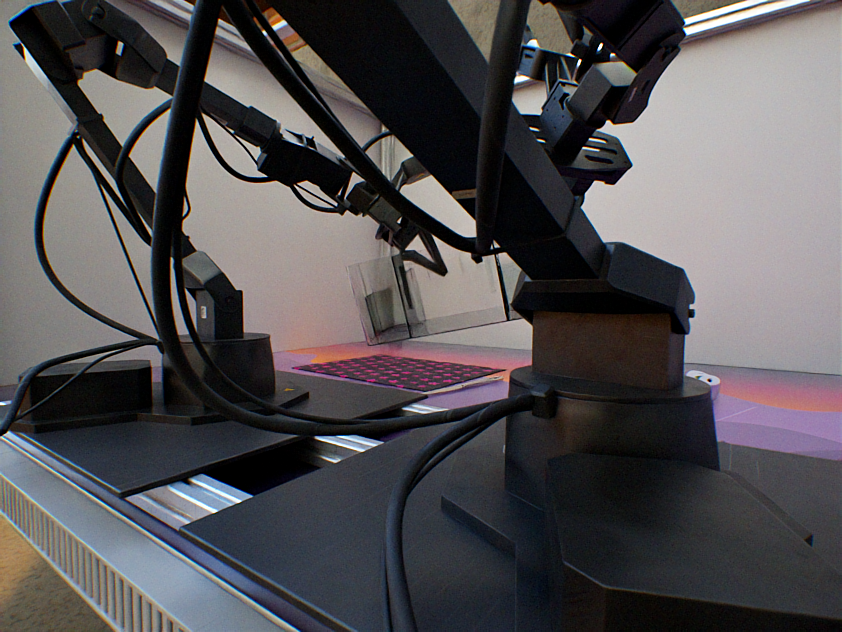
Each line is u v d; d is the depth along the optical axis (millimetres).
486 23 1518
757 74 1055
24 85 848
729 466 368
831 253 994
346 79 165
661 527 165
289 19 148
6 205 834
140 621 280
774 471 358
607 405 250
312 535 260
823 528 271
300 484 329
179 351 216
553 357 314
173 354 215
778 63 1032
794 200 1026
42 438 429
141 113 1012
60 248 902
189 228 1109
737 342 1099
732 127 1086
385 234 730
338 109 1493
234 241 1208
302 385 678
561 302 275
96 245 952
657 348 269
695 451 254
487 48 1519
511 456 294
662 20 299
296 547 248
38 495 398
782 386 870
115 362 541
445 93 157
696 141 1129
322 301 1468
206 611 255
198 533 262
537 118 426
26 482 425
